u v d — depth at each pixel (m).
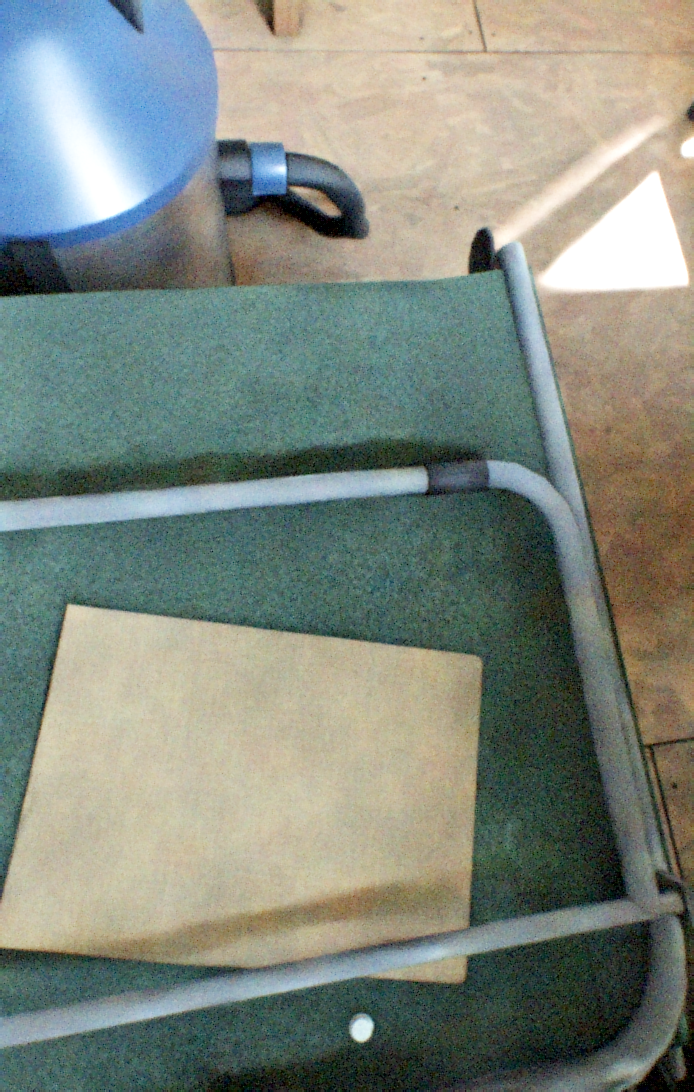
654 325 0.907
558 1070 0.332
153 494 0.353
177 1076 0.337
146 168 0.454
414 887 0.352
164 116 0.453
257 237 0.873
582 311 0.900
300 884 0.344
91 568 0.382
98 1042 0.337
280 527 0.401
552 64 1.016
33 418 0.403
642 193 0.968
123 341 0.423
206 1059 0.341
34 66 0.391
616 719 0.351
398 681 0.381
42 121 0.409
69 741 0.352
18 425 0.401
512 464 0.384
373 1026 0.353
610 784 0.346
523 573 0.410
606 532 0.815
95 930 0.330
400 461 0.423
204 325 0.432
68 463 0.397
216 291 0.440
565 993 0.365
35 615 0.372
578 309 0.900
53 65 0.396
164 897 0.336
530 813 0.375
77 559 0.383
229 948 0.334
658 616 0.793
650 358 0.892
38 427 0.401
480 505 0.423
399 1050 0.351
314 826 0.352
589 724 0.385
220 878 0.341
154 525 0.393
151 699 0.362
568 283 0.910
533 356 0.438
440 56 0.995
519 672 0.395
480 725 0.385
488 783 0.376
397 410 0.433
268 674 0.373
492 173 0.947
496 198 0.935
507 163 0.954
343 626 0.390
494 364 0.445
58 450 0.399
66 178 0.432
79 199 0.441
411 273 0.885
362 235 0.752
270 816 0.351
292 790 0.356
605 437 0.851
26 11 0.381
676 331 0.908
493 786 0.376
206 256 0.601
